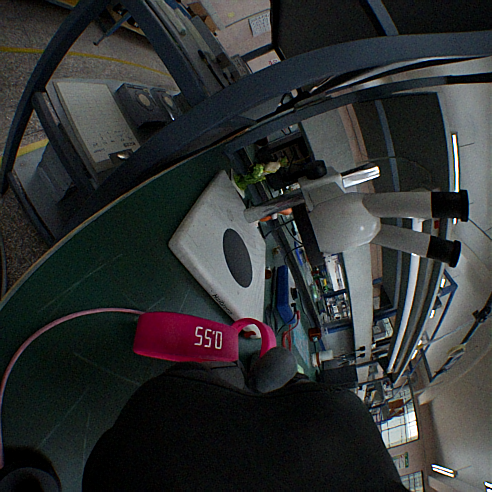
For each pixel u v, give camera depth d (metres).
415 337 0.600
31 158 0.432
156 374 0.138
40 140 0.565
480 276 1.312
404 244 0.194
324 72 0.177
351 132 4.274
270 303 0.457
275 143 0.894
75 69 0.719
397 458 2.127
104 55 0.974
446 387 1.960
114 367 0.109
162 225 0.208
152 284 0.171
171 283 0.194
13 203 0.448
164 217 0.215
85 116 0.345
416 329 0.588
